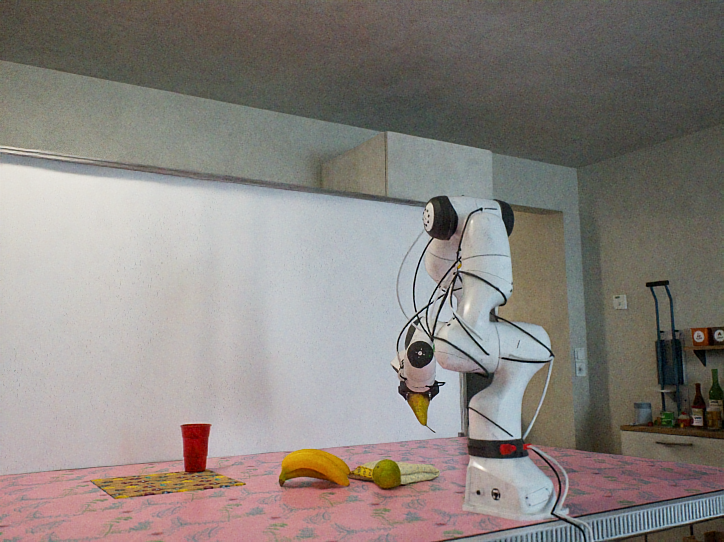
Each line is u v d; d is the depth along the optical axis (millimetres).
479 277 1506
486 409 1459
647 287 4066
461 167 3232
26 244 2108
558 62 2939
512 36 2698
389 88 3191
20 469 2028
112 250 2241
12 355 2051
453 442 2659
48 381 2100
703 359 3722
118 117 3053
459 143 4009
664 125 3750
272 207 2557
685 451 3478
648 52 2855
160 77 3030
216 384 2367
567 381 4346
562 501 1361
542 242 4798
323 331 2598
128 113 3078
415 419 2767
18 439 2034
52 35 2630
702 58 2918
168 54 2808
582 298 4454
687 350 3827
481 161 3302
